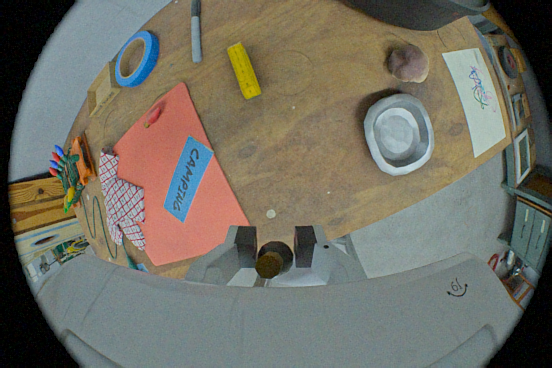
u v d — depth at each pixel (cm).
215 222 28.2
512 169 71.1
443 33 16.3
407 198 23.9
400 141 21.9
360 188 24.5
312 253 8.9
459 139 20.4
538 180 52.0
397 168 21.1
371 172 23.8
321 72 21.6
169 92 24.2
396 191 23.9
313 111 23.0
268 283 106.4
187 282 5.3
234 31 21.3
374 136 21.2
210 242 29.3
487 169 90.5
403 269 119.2
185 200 27.9
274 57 21.8
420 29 15.4
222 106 24.3
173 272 33.6
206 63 22.9
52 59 9.6
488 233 100.9
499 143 18.5
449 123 20.2
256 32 21.1
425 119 19.0
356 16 18.6
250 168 25.8
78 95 24.2
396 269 119.8
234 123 24.6
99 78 23.6
